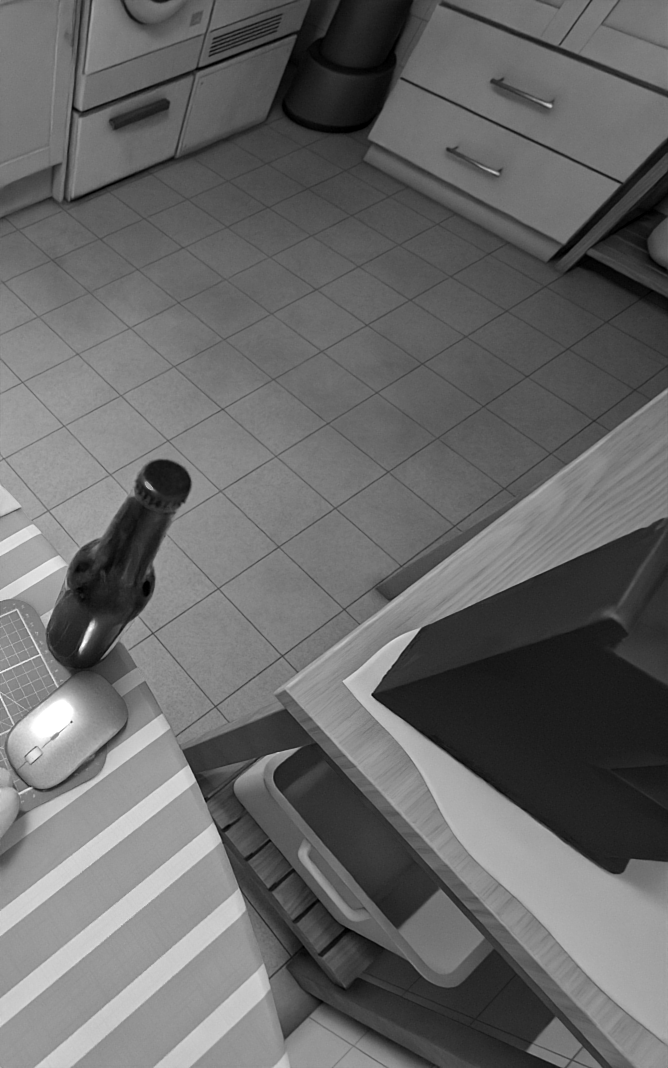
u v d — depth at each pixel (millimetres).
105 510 1566
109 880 385
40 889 383
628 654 315
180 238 2116
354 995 882
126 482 1608
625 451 643
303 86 2385
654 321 1880
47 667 451
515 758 434
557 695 365
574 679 347
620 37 1604
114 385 1780
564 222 1898
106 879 385
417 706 478
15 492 1597
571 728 375
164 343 1862
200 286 1990
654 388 1745
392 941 767
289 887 955
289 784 1025
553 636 337
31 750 410
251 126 2459
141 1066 339
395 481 1598
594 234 1877
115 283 2003
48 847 394
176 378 1790
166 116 2152
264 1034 346
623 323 1877
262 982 358
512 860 456
